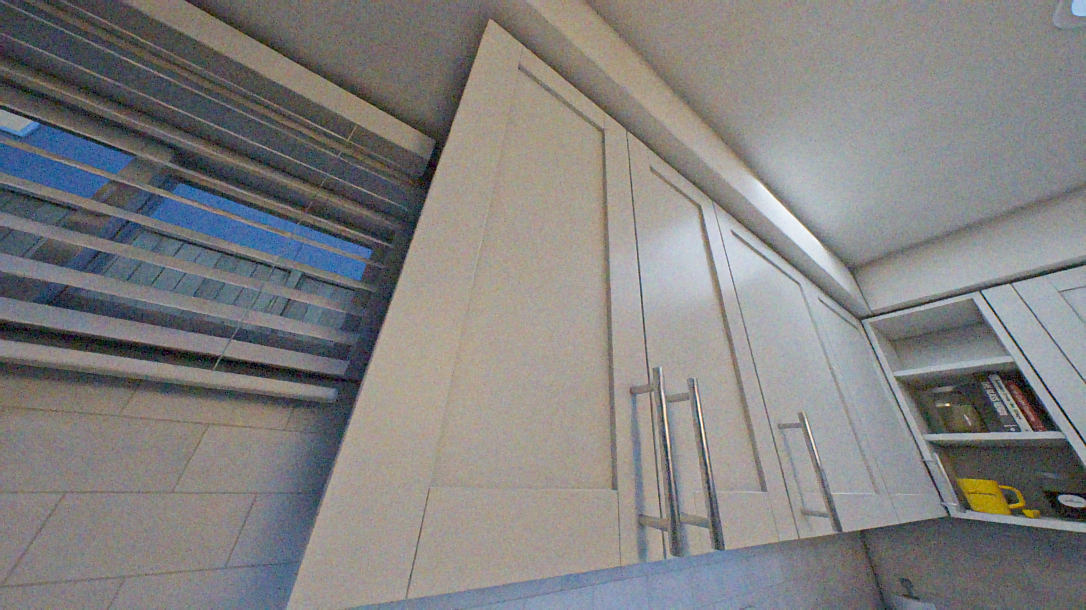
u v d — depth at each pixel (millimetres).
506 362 276
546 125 454
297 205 676
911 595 1023
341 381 457
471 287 276
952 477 1071
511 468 245
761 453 453
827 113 743
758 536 380
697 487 360
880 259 1209
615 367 343
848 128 771
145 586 306
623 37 635
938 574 1095
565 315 338
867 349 1156
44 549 284
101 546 301
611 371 342
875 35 608
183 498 339
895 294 1144
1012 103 699
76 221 466
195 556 330
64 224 458
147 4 428
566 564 235
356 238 723
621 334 369
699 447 317
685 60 664
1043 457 988
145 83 503
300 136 572
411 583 180
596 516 264
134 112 541
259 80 505
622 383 340
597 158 506
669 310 465
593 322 360
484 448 239
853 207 993
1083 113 709
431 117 610
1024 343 910
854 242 1138
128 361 314
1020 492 916
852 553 1175
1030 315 915
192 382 340
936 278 1068
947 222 1025
